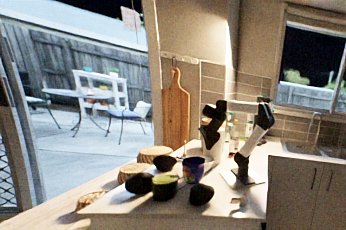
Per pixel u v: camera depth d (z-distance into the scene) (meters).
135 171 1.077
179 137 1.550
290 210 1.734
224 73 1.462
